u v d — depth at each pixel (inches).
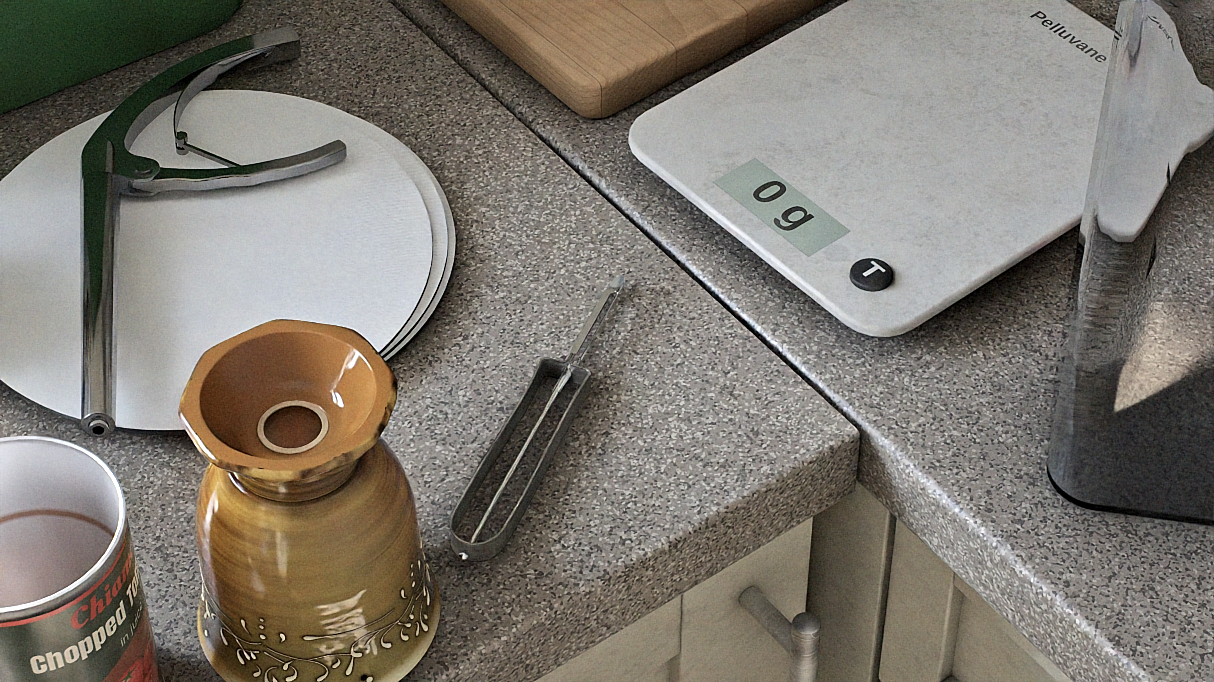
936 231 41.46
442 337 40.84
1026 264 41.92
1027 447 39.07
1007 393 39.88
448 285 41.68
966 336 40.76
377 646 35.43
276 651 35.07
